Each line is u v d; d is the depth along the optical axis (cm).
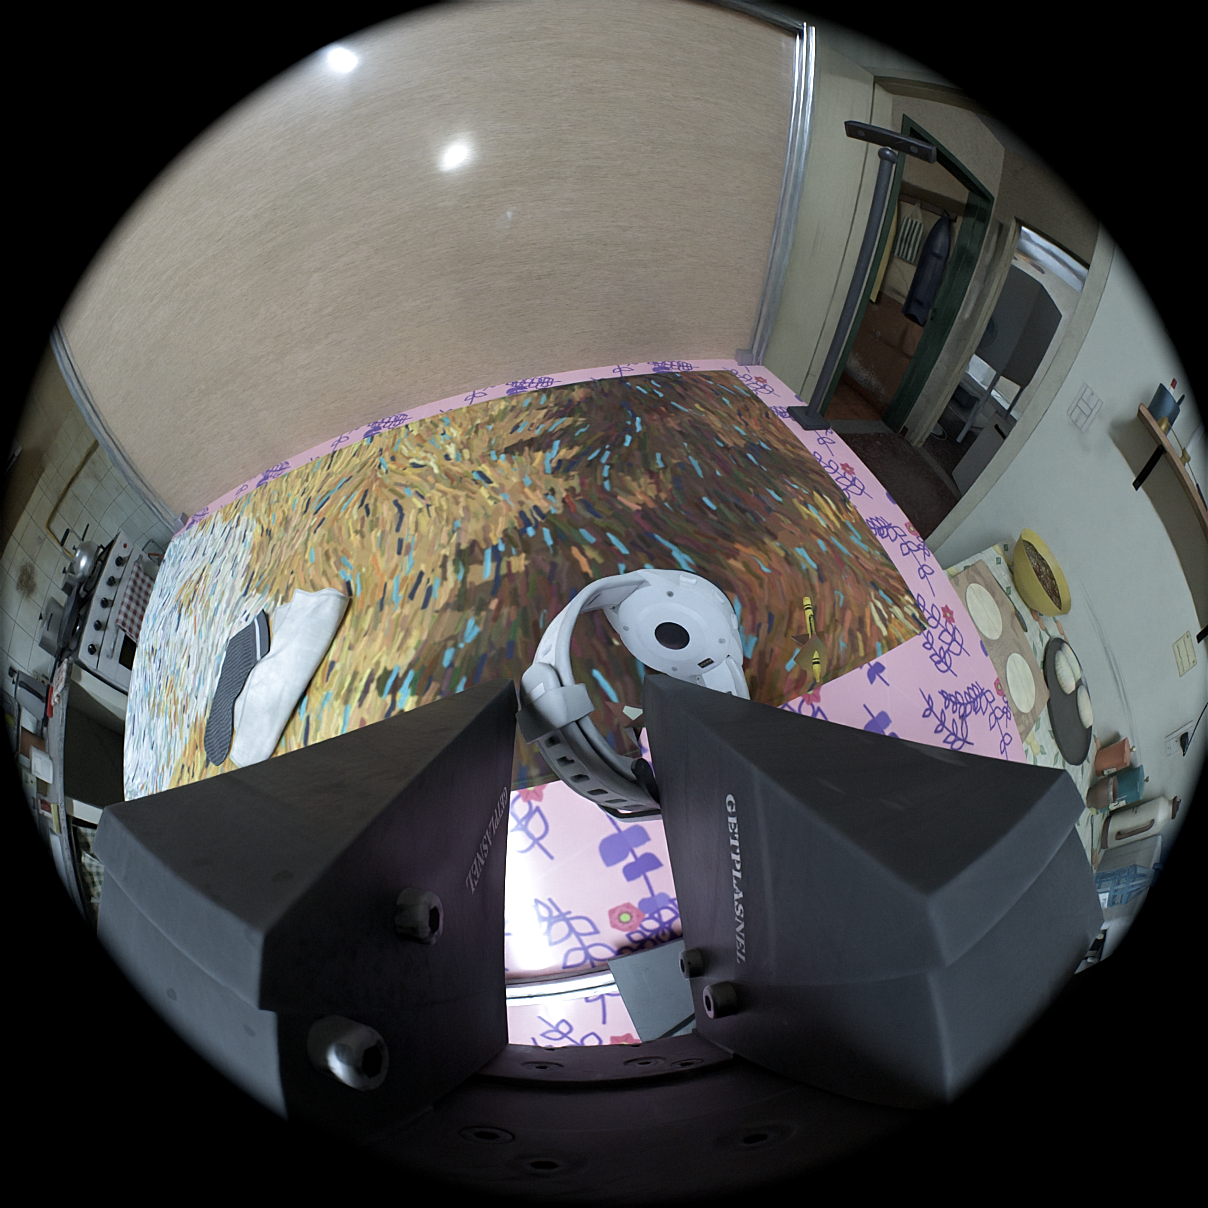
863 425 209.2
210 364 28.2
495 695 7.4
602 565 38.8
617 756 8.2
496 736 7.1
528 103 16.5
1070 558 43.7
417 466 47.4
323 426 50.7
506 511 42.6
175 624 33.5
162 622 33.4
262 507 45.4
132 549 60.6
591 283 46.7
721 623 12.0
